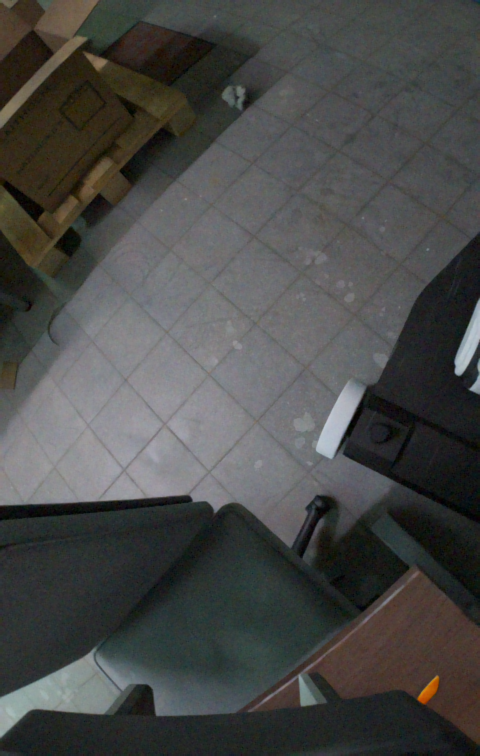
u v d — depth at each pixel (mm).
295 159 1234
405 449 856
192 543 686
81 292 1381
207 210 1290
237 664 627
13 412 1395
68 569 362
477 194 1064
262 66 1332
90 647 641
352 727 68
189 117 1328
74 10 887
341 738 65
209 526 681
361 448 865
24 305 1407
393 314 1089
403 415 867
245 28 1392
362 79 1215
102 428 1280
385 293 1103
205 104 1369
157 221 1337
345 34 1263
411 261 1094
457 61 1132
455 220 1074
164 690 645
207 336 1225
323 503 1023
